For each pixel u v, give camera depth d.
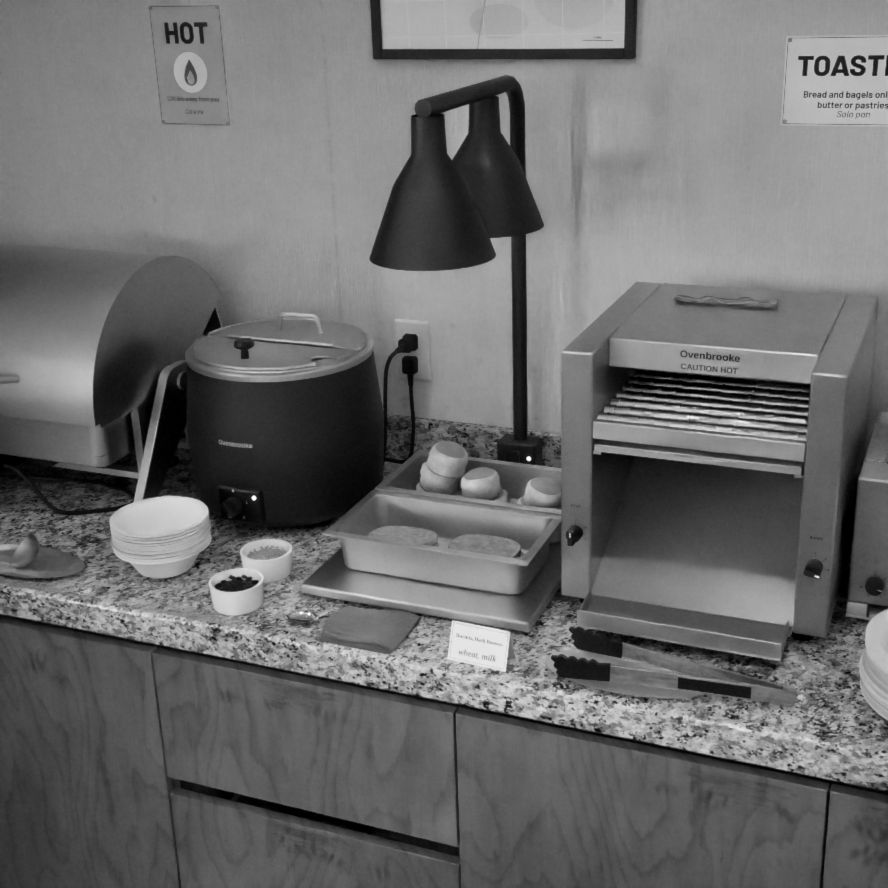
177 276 2.225
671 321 1.830
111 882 2.151
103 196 2.506
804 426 1.683
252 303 2.459
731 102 1.993
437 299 2.304
